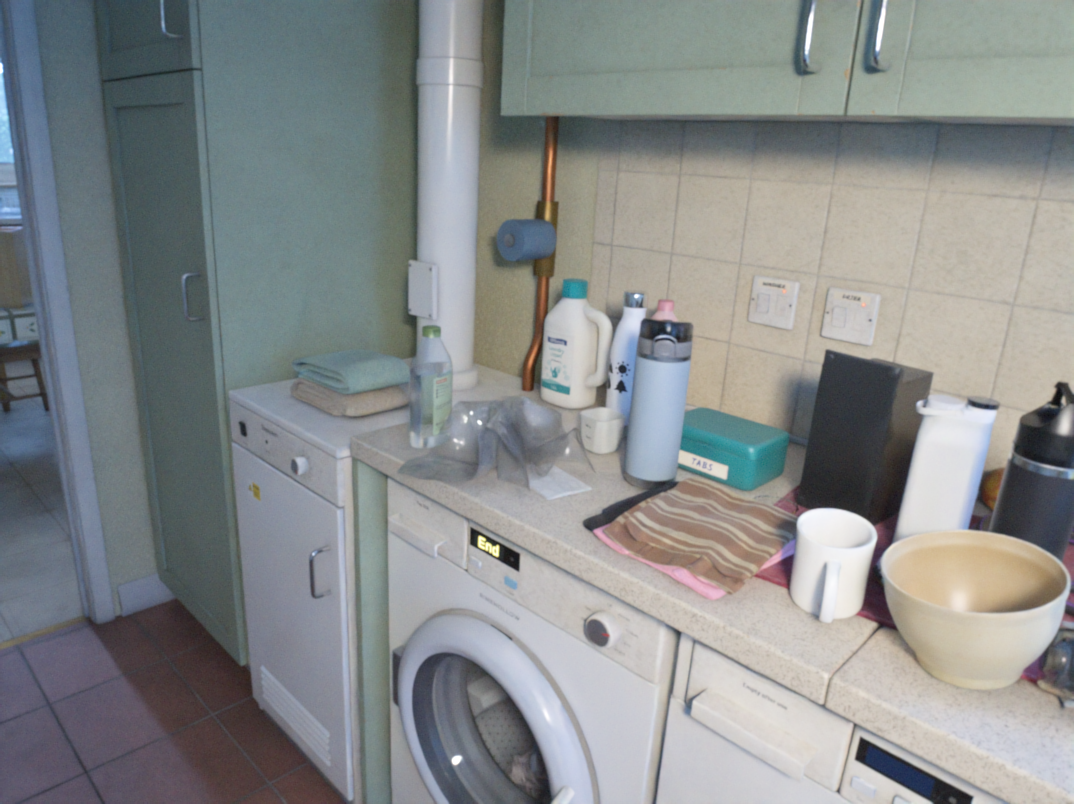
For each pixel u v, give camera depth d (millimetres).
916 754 688
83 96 1874
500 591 1169
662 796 1009
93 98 1891
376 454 1253
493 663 1147
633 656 993
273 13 1566
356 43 1714
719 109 1025
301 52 1630
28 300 2923
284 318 1767
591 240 1634
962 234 1118
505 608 1174
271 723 1887
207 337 1679
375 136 1810
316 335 1839
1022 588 757
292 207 1710
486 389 1737
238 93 1560
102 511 2174
